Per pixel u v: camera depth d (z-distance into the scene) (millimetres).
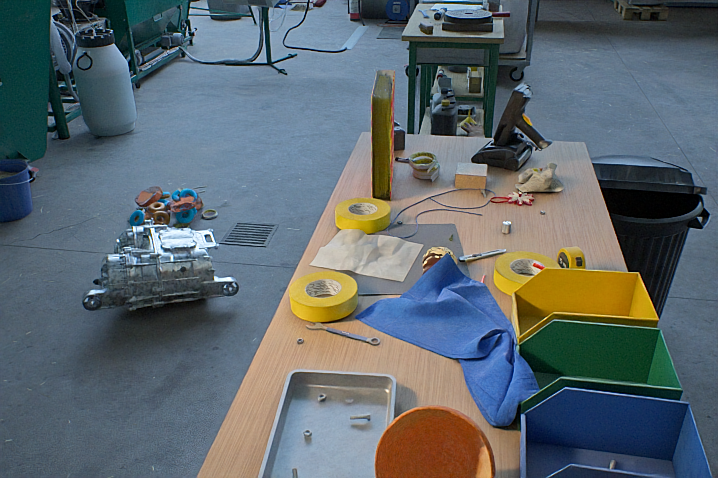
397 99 5598
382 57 6819
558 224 1815
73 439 2310
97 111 4791
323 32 7869
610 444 1099
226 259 3355
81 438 2314
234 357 2685
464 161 2205
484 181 1997
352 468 1089
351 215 1785
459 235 1768
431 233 1774
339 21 8409
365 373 1247
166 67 6581
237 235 3563
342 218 1779
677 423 1053
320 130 4968
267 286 3135
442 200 1952
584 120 5089
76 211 3845
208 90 5889
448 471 1053
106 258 2842
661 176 2453
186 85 6031
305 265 1645
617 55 6775
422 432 1056
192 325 2876
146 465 2206
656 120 5070
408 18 8464
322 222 1841
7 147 4109
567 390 1065
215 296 2961
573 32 7710
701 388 2495
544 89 5794
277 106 5474
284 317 1457
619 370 1251
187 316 2934
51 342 2785
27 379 2585
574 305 1414
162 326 2872
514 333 1349
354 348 1360
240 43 7432
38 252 3439
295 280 1586
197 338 2796
